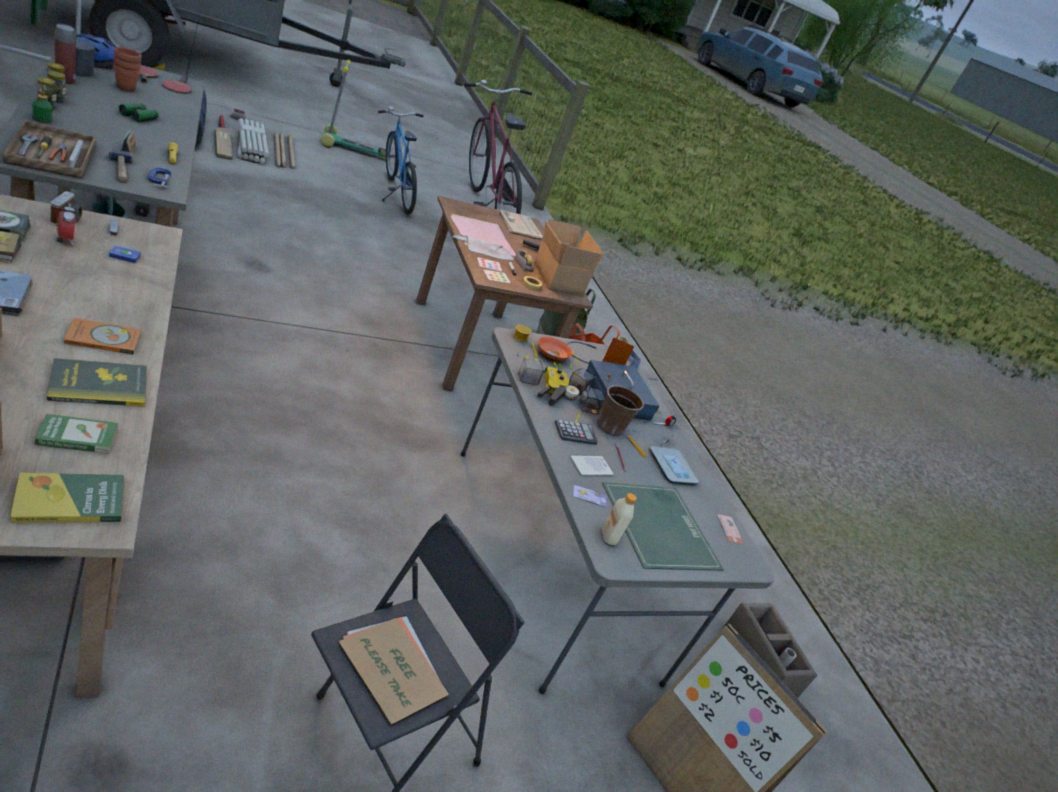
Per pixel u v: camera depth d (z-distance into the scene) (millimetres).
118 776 2191
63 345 2408
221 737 2377
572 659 3113
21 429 2086
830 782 3078
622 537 2656
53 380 2248
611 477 2922
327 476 3457
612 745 2854
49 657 2388
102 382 2312
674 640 3404
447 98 9542
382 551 3216
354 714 2106
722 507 3027
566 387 3281
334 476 3473
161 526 2924
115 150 3500
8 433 2059
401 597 3057
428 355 4580
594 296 5024
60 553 1856
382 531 3307
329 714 2560
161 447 3245
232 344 3988
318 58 8914
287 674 2621
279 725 2471
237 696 2499
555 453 2918
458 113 9164
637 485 2934
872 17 37441
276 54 8443
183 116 4193
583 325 5008
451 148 7974
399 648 2308
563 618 3274
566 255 4070
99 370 2349
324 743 2476
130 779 2195
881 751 3312
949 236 14484
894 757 3311
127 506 2006
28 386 2219
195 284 4309
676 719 2776
